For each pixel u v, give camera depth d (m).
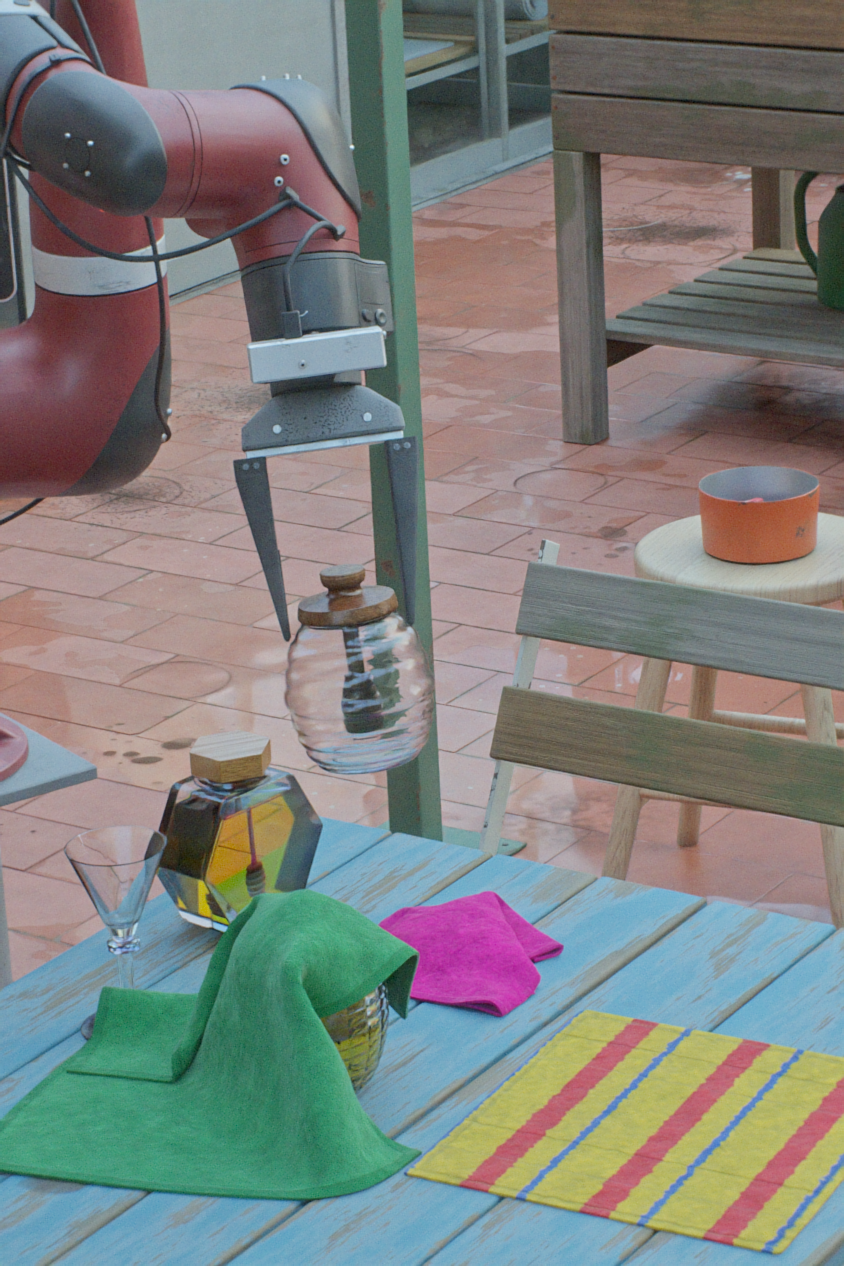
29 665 5.214
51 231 2.793
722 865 4.401
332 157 2.415
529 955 2.428
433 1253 2.067
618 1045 2.298
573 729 2.937
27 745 3.046
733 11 5.708
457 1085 2.265
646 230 7.582
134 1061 2.307
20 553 5.715
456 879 2.574
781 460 5.981
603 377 6.113
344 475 6.025
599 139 5.921
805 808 2.817
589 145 5.935
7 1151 2.202
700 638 2.889
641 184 8.008
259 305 2.414
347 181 2.423
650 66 5.824
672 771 2.883
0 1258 2.082
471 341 6.806
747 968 2.402
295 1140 2.157
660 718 2.896
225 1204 2.130
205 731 4.925
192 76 7.181
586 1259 2.047
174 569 5.599
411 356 4.241
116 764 4.824
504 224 7.708
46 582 5.570
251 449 2.425
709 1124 2.190
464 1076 2.273
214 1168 2.168
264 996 2.193
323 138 2.413
